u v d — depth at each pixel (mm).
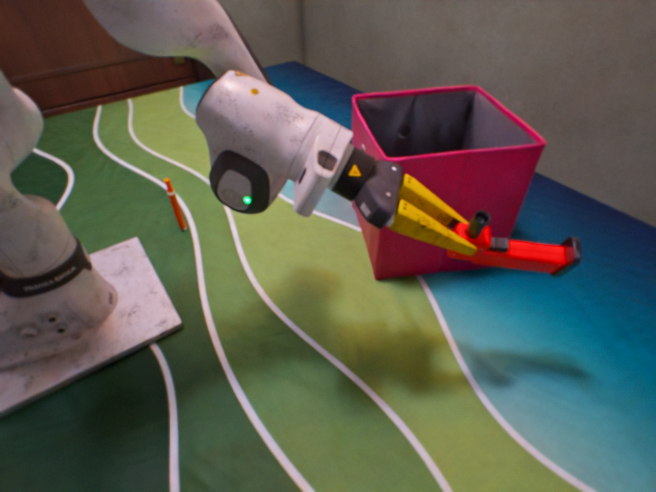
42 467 545
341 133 456
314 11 1812
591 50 981
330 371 647
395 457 546
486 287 778
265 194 504
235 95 434
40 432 582
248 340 696
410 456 547
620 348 668
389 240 726
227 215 973
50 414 602
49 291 629
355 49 1689
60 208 1011
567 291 766
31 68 1484
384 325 714
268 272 822
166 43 409
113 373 653
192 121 1393
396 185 484
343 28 1697
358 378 637
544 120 1148
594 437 560
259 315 737
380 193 456
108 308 722
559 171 1173
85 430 583
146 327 702
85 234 929
